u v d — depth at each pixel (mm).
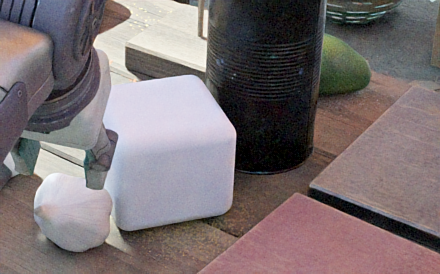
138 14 1289
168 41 1175
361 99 1154
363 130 1107
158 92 973
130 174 920
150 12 1294
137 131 922
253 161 1030
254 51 975
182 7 1239
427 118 1098
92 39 644
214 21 989
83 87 691
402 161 1035
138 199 934
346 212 991
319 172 1045
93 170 807
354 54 1137
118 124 930
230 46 983
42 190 921
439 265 914
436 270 908
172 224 972
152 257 934
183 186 943
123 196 931
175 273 919
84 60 656
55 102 682
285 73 987
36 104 612
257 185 1024
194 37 1184
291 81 994
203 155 934
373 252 925
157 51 1156
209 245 950
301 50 982
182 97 968
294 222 954
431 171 1024
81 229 910
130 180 923
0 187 702
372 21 3002
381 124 1086
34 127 700
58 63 612
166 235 959
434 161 1037
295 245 928
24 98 587
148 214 946
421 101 1124
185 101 963
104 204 914
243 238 933
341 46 1128
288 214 963
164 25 1203
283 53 976
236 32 972
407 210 974
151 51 1158
